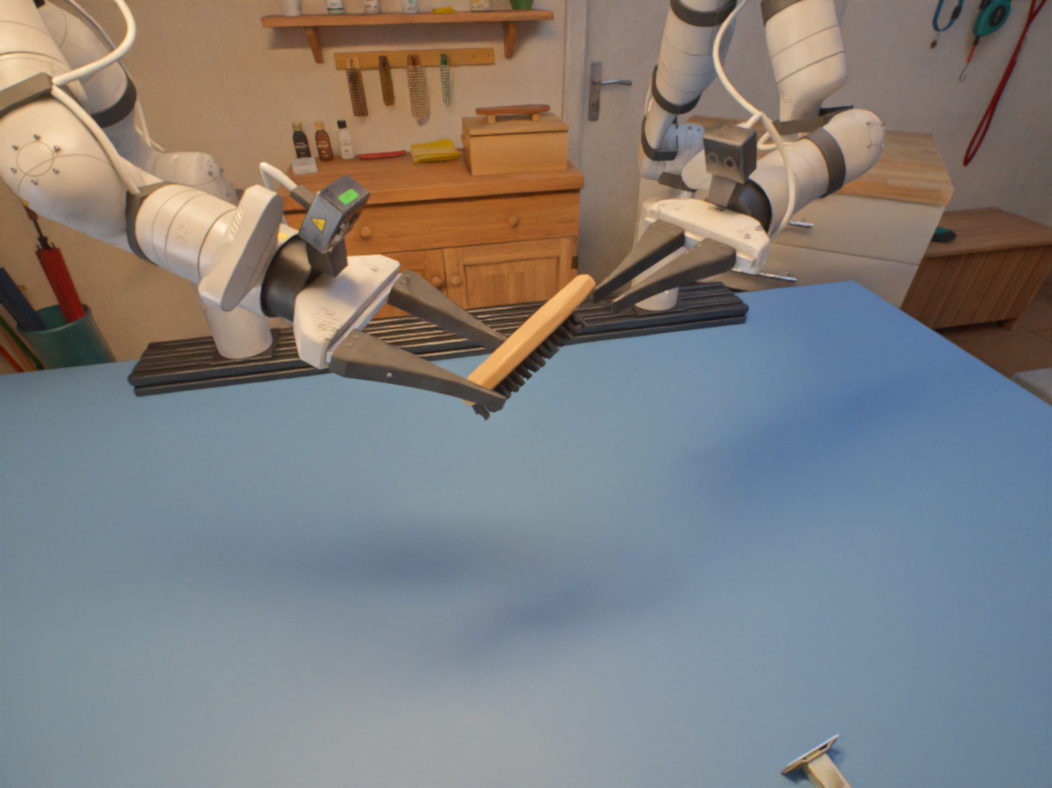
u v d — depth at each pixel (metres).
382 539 0.716
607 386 0.977
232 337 0.952
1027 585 0.652
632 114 2.094
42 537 0.724
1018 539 0.705
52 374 1.026
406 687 0.566
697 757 0.513
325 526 0.734
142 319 2.108
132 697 0.561
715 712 0.544
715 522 0.732
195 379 0.976
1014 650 0.590
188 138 1.795
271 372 0.994
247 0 1.623
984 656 0.585
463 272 1.819
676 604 0.637
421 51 1.772
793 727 0.532
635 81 2.028
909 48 2.098
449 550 0.701
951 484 0.782
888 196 1.377
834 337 1.100
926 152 1.589
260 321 0.975
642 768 0.506
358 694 0.561
